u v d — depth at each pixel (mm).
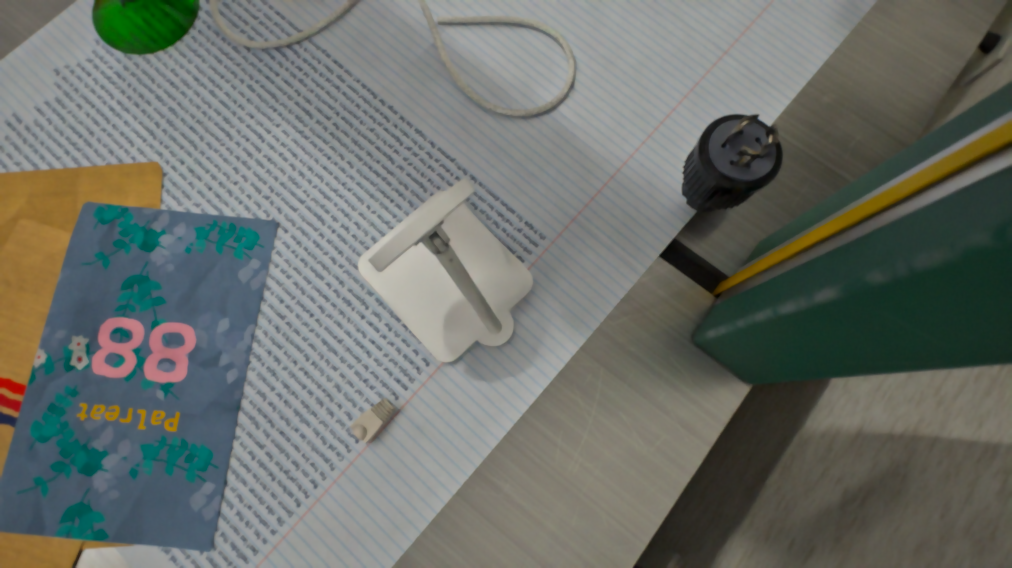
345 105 379
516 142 373
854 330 203
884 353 203
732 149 304
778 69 387
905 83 385
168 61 387
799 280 230
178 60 387
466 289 288
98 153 370
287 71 385
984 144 158
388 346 340
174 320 340
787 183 367
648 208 362
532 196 364
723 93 383
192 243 353
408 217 352
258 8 397
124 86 382
